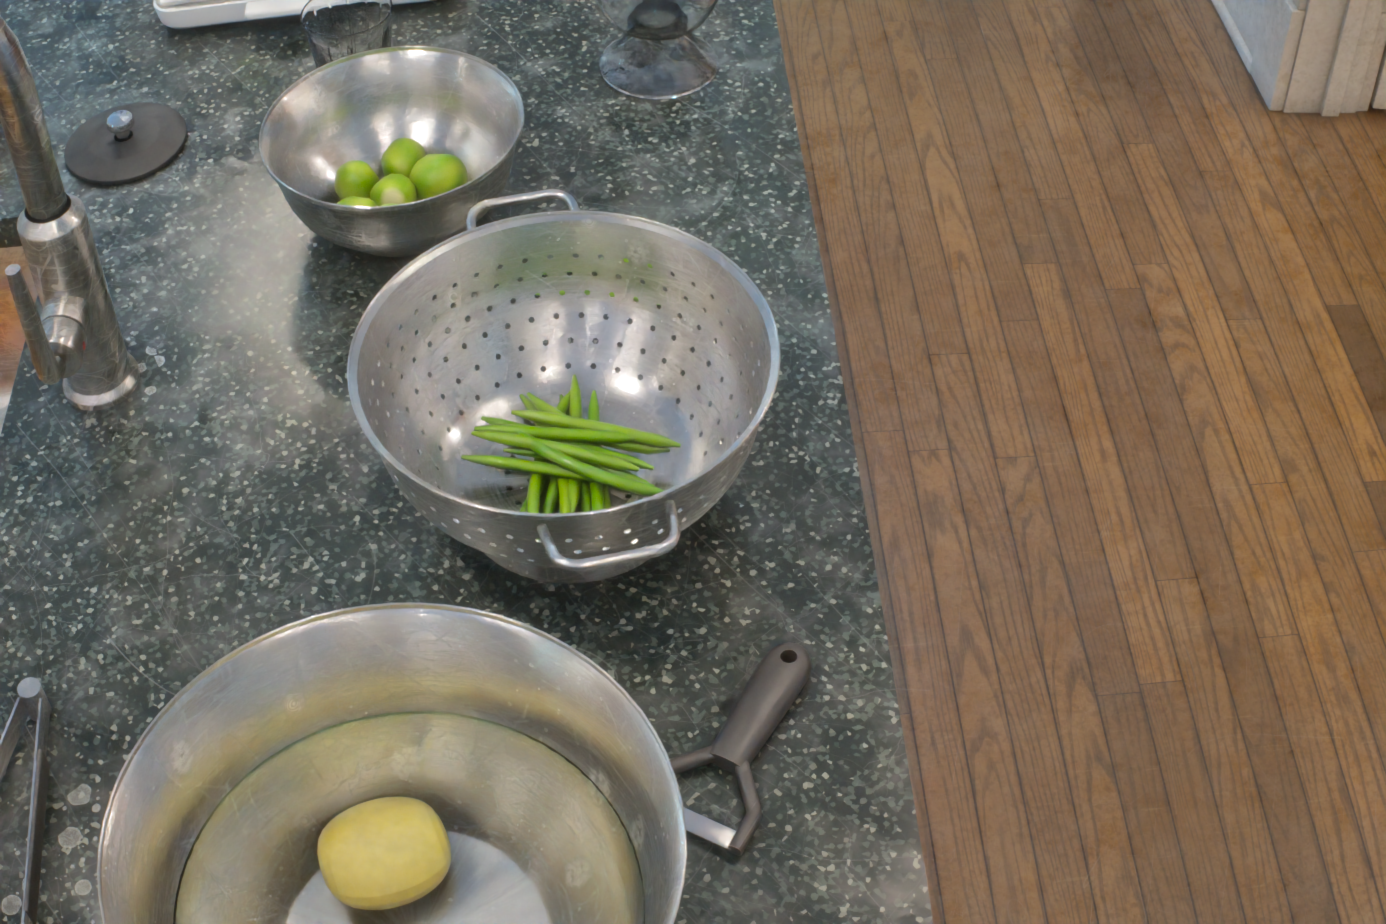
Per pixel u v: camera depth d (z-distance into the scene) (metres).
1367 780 2.018
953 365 2.494
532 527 0.965
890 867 0.943
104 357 1.154
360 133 1.329
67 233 1.074
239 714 0.897
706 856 0.949
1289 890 1.922
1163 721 2.086
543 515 0.948
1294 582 2.226
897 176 2.777
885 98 2.917
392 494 1.124
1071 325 2.549
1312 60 2.828
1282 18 2.803
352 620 0.903
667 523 0.993
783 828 0.960
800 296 1.246
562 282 1.143
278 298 1.249
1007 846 1.975
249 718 0.903
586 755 0.910
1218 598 2.210
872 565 1.084
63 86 1.436
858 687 1.023
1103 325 2.549
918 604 2.211
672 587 1.074
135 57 1.461
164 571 1.082
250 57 1.454
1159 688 2.119
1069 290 2.599
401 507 1.117
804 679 1.013
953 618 2.196
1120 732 2.077
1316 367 2.491
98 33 1.490
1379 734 2.062
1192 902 1.918
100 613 1.059
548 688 0.906
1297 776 2.026
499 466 1.087
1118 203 2.736
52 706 1.011
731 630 1.052
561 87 1.414
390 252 1.236
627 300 1.144
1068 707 2.103
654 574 1.080
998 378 2.476
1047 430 2.409
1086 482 2.345
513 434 1.090
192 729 0.875
